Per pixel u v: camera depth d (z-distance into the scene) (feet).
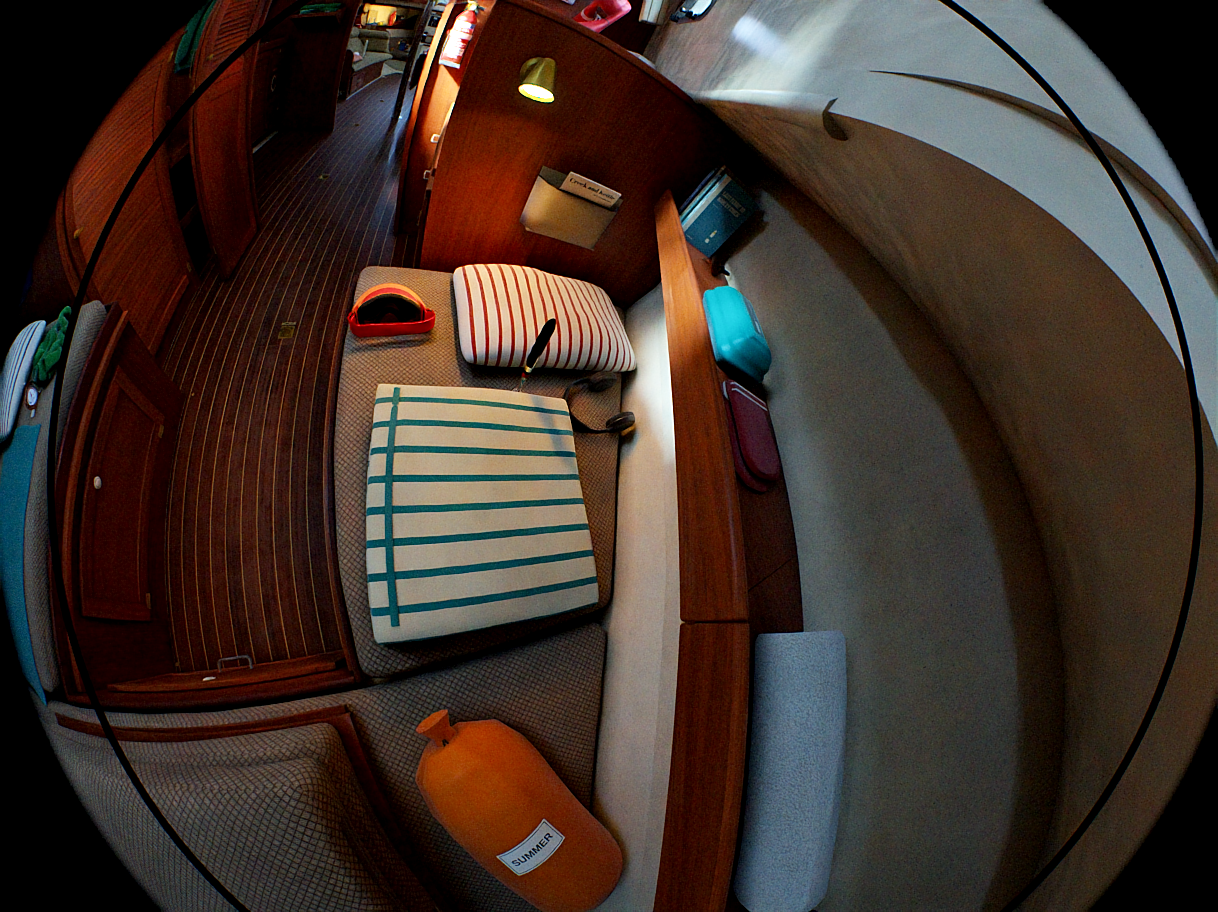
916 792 0.481
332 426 1.572
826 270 1.405
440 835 0.929
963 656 0.576
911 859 0.342
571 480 1.920
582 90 1.237
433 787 0.801
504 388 2.218
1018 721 0.341
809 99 0.375
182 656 1.046
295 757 0.580
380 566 1.195
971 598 0.620
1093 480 0.175
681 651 0.820
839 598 1.035
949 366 0.818
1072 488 0.247
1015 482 0.575
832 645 0.708
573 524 1.809
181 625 1.151
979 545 0.645
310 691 1.027
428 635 1.213
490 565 1.474
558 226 2.219
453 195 1.725
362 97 4.549
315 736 0.708
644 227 2.602
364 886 0.348
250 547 1.933
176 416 1.489
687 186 2.211
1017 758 0.284
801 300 1.546
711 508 0.895
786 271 1.684
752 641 0.921
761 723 0.701
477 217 1.995
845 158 0.496
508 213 2.066
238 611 1.658
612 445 2.632
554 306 2.282
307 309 2.895
